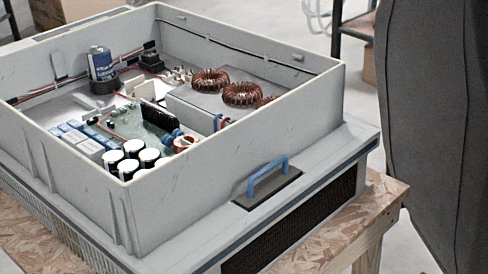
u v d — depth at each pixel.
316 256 0.938
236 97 0.989
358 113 2.868
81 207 0.846
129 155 0.846
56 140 0.800
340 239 0.969
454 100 0.918
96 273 0.932
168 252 0.768
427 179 1.118
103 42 1.217
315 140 0.984
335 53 2.985
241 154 0.846
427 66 0.997
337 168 0.930
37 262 0.961
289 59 1.052
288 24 3.934
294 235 0.941
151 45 1.308
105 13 1.329
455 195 0.997
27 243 1.003
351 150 0.948
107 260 0.865
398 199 1.064
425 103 1.033
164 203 0.763
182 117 1.043
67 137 0.907
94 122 1.010
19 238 1.015
